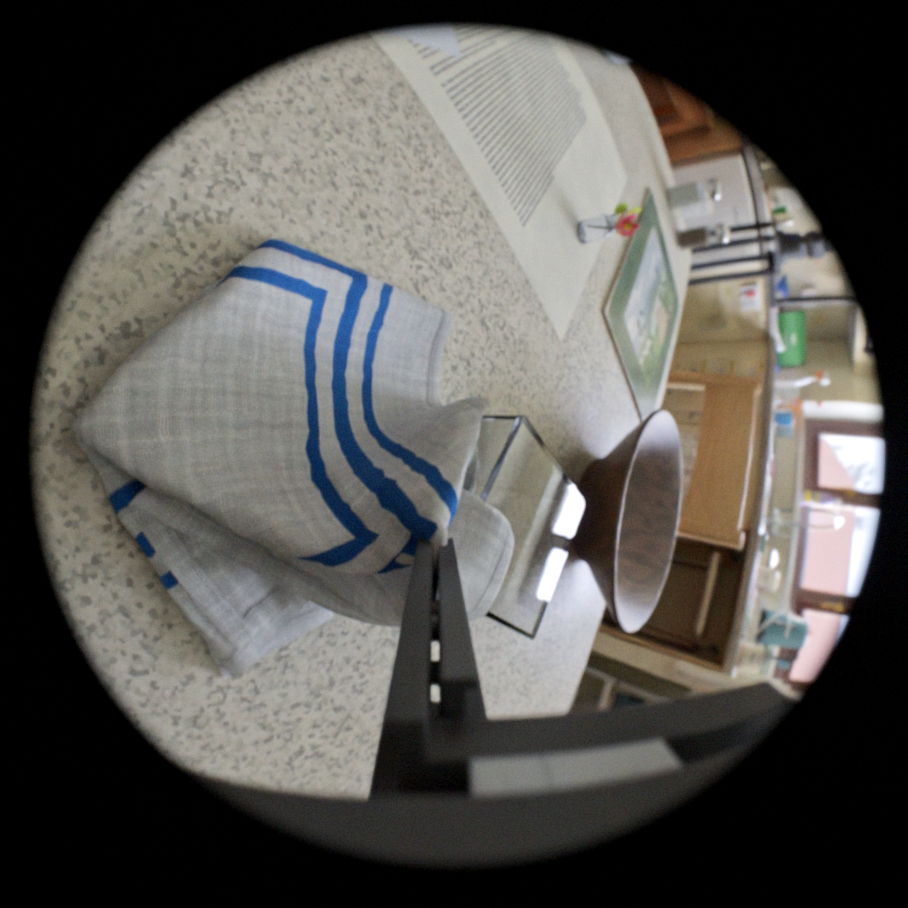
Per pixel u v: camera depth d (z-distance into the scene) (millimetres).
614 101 399
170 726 123
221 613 133
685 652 1722
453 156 212
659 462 415
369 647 195
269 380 135
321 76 146
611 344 403
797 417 1989
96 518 108
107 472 105
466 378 235
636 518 431
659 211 529
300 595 148
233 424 126
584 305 349
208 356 117
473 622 259
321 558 118
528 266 276
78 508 103
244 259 127
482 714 51
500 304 255
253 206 136
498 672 288
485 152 232
